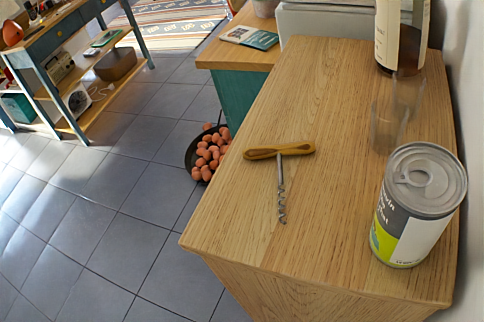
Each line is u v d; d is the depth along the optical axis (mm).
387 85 467
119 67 2120
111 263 1305
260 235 345
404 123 407
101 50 1938
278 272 312
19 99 2030
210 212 379
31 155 2018
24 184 1815
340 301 346
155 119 1935
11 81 1965
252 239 343
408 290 263
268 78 536
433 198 213
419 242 235
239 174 409
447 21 493
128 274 1254
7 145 2222
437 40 613
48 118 1911
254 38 831
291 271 309
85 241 1413
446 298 244
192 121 1843
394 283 272
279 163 394
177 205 1459
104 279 1253
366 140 402
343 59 535
